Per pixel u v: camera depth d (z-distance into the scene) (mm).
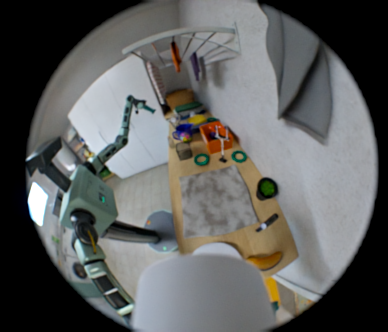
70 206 112
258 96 268
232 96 438
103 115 796
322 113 64
